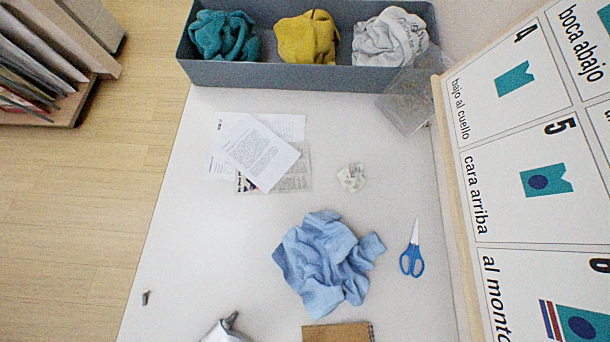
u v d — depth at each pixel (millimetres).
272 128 650
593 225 200
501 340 249
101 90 1653
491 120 299
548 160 237
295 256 498
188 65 623
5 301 1190
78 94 1535
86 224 1318
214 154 627
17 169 1453
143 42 1807
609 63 208
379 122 647
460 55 522
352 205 567
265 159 615
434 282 503
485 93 313
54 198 1379
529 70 267
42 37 1355
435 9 648
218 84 691
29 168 1453
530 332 228
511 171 267
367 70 591
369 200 570
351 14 707
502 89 292
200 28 631
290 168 605
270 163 611
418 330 473
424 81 614
